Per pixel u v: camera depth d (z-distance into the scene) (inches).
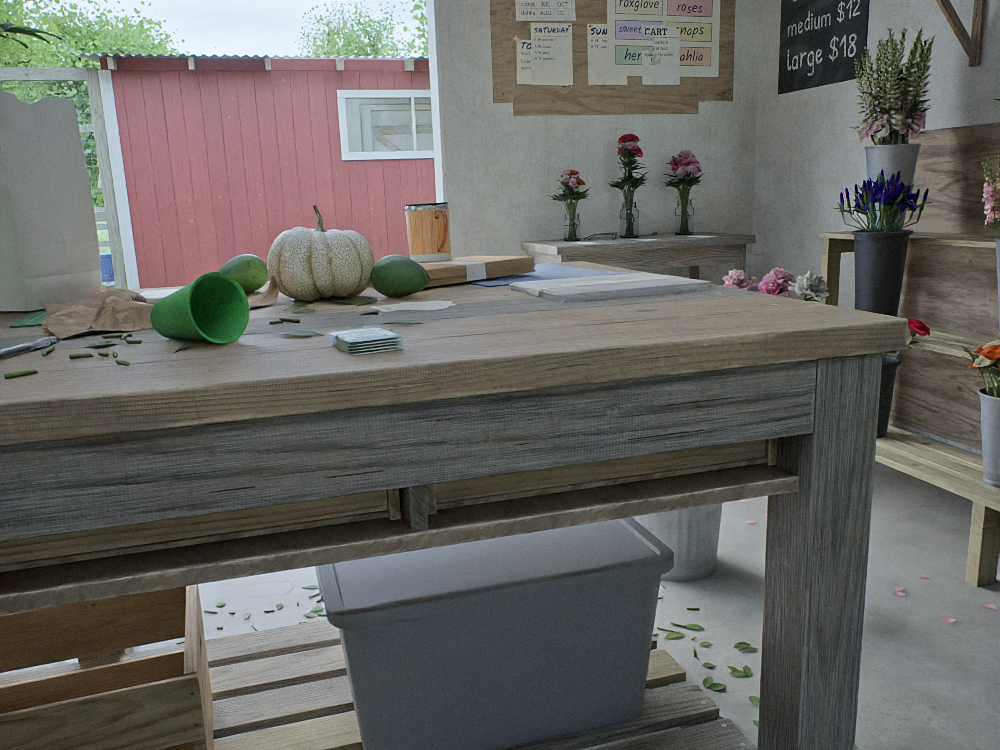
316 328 41.58
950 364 129.09
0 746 42.58
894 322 37.72
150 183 257.47
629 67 160.91
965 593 84.32
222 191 263.87
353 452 31.96
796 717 41.59
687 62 164.21
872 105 121.67
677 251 149.93
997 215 90.69
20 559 31.83
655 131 165.92
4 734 42.53
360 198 276.52
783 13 159.54
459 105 153.84
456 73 152.49
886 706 66.78
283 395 30.51
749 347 35.79
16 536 29.10
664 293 50.01
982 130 119.36
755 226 175.66
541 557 52.67
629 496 37.66
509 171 159.12
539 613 50.27
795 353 36.53
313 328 41.59
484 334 37.95
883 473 119.39
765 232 172.46
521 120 157.74
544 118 158.93
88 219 55.93
